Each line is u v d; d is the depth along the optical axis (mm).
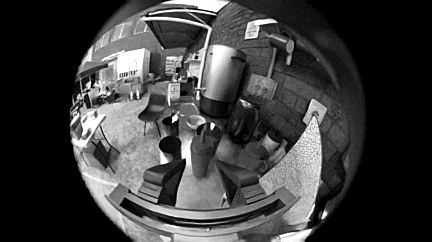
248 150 193
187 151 336
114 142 799
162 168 62
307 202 56
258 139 500
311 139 107
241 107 386
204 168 212
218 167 115
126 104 1958
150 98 1305
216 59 435
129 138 1072
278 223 84
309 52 117
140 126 1436
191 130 455
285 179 149
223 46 384
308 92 264
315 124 101
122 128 1157
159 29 1034
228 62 435
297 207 73
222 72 466
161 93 1337
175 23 1027
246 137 368
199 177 244
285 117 408
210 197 196
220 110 600
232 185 85
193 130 459
